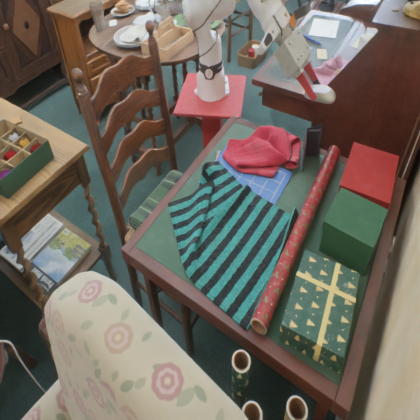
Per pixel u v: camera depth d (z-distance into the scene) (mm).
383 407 628
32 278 1405
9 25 2781
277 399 1465
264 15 1079
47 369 1610
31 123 1551
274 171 1266
